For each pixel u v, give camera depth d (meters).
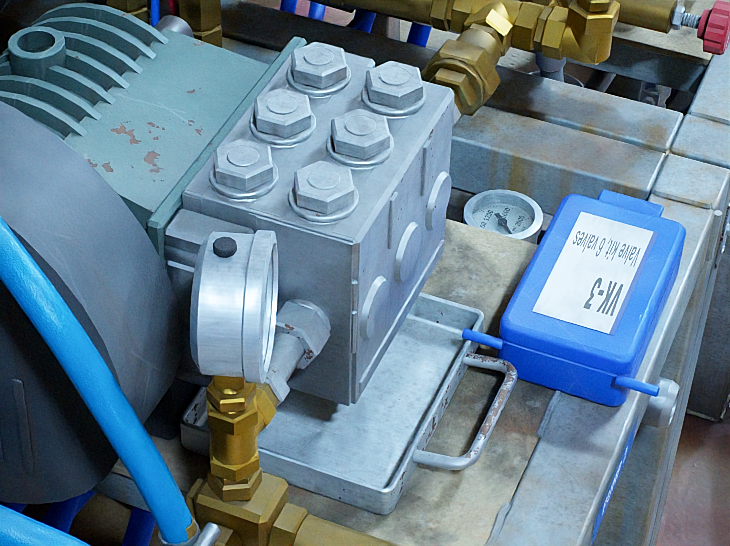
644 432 1.232
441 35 2.472
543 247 0.985
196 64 0.896
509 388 0.924
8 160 0.750
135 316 0.778
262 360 0.692
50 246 0.741
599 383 0.934
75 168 0.766
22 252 0.680
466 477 0.905
